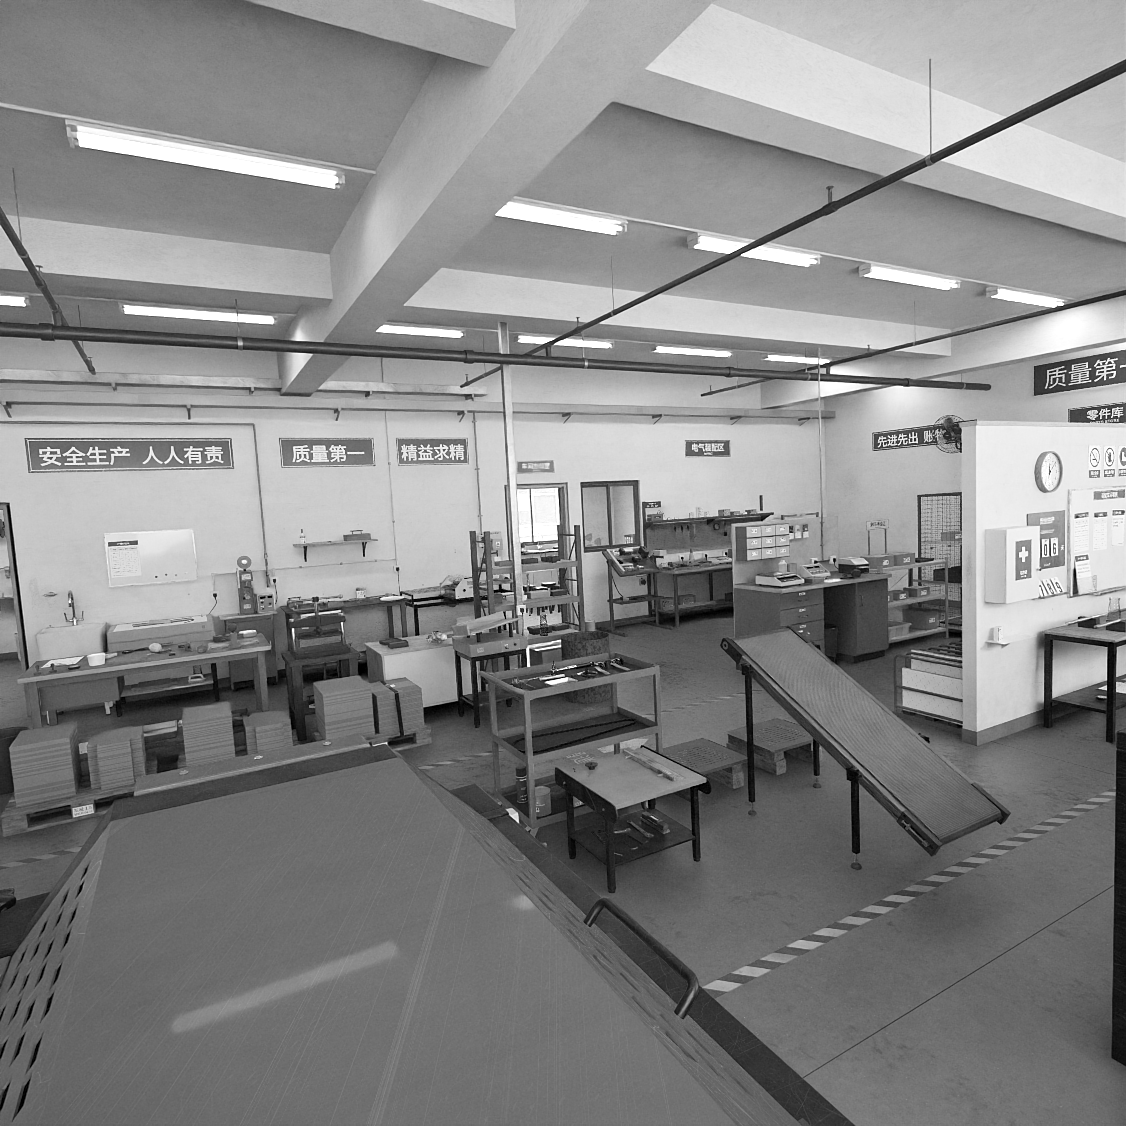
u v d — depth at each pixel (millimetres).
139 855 851
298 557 8000
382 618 8503
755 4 2653
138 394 6976
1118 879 2085
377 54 2832
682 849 3646
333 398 7876
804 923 2971
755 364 10127
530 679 4008
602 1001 563
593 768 3612
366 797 989
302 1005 576
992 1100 2078
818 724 3591
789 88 2849
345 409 8070
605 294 6102
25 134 3277
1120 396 8265
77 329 4596
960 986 2554
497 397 9087
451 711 6326
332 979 606
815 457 11976
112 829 927
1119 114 3603
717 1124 448
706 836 3771
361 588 8210
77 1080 510
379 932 670
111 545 7109
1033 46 2999
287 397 7646
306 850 842
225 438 7571
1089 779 4236
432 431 8689
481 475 9033
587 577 9885
